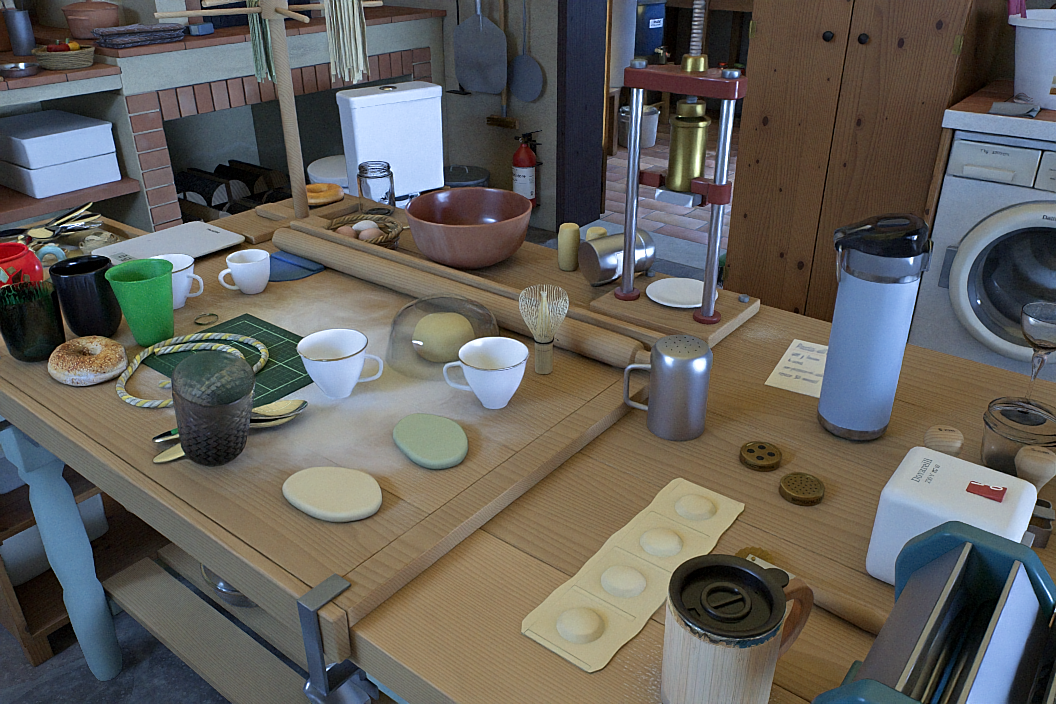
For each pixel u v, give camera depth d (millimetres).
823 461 942
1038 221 2190
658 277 1363
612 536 827
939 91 2364
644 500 882
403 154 3096
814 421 1016
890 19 2374
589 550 813
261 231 1588
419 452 902
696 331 1187
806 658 694
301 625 734
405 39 3809
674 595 606
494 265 1474
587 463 942
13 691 1654
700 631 580
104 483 937
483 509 838
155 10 3139
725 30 6187
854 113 2528
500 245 1398
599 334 1090
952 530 567
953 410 1036
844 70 2501
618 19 5165
